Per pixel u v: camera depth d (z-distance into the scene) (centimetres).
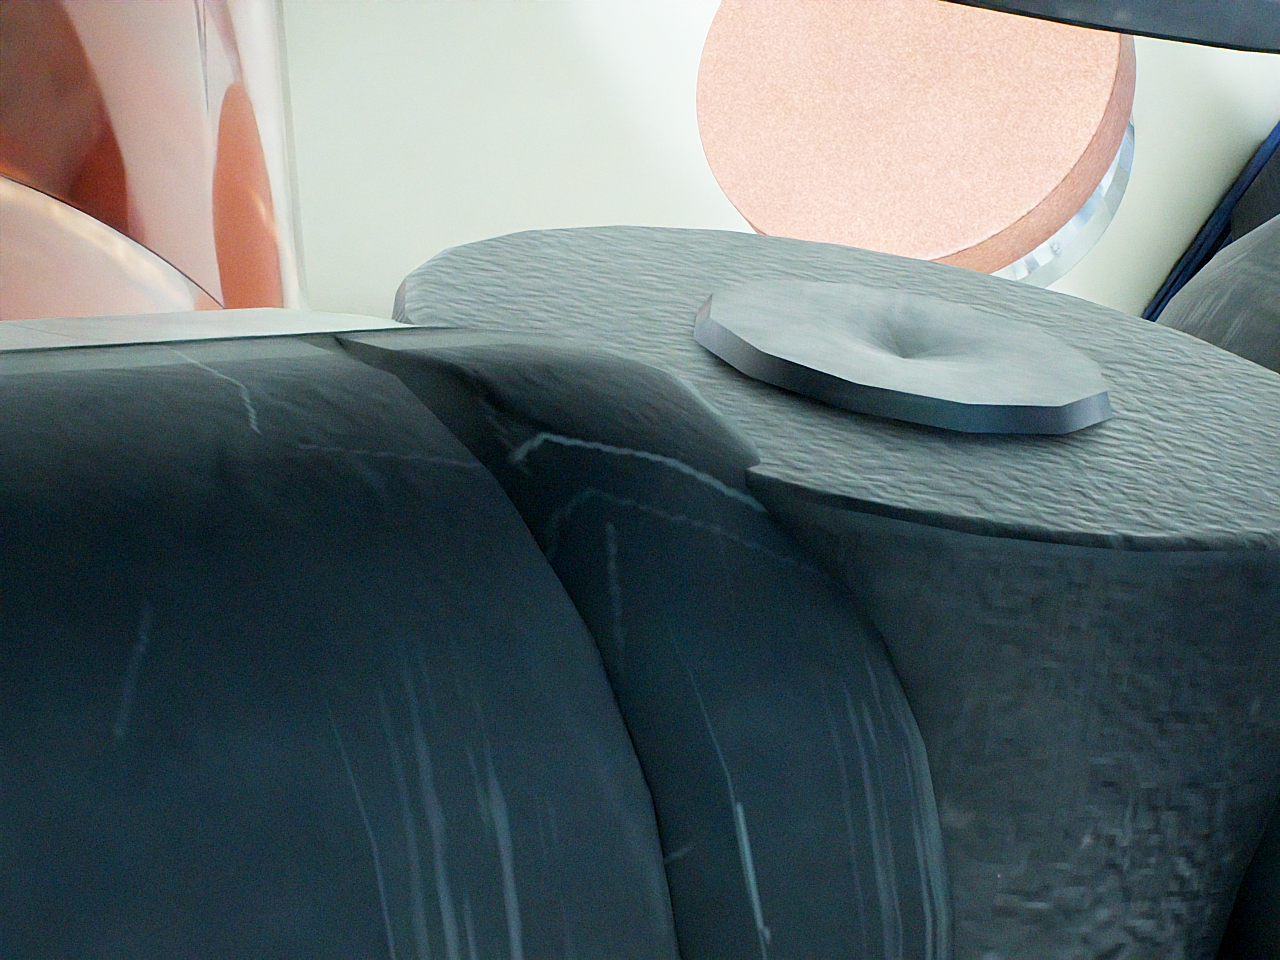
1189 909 6.2
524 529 5.4
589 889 5.2
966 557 5.8
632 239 7.4
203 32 20.3
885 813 5.6
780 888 5.4
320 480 5.3
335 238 30.3
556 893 5.1
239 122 20.4
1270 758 6.3
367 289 30.9
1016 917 6.1
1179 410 6.8
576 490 5.6
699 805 5.4
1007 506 5.9
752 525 5.8
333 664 5.0
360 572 5.2
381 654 5.1
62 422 5.2
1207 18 5.5
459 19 28.1
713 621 5.5
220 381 5.5
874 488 5.9
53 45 18.8
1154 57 29.6
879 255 7.7
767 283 7.0
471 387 5.8
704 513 5.7
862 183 24.9
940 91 24.9
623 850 5.2
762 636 5.6
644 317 6.8
